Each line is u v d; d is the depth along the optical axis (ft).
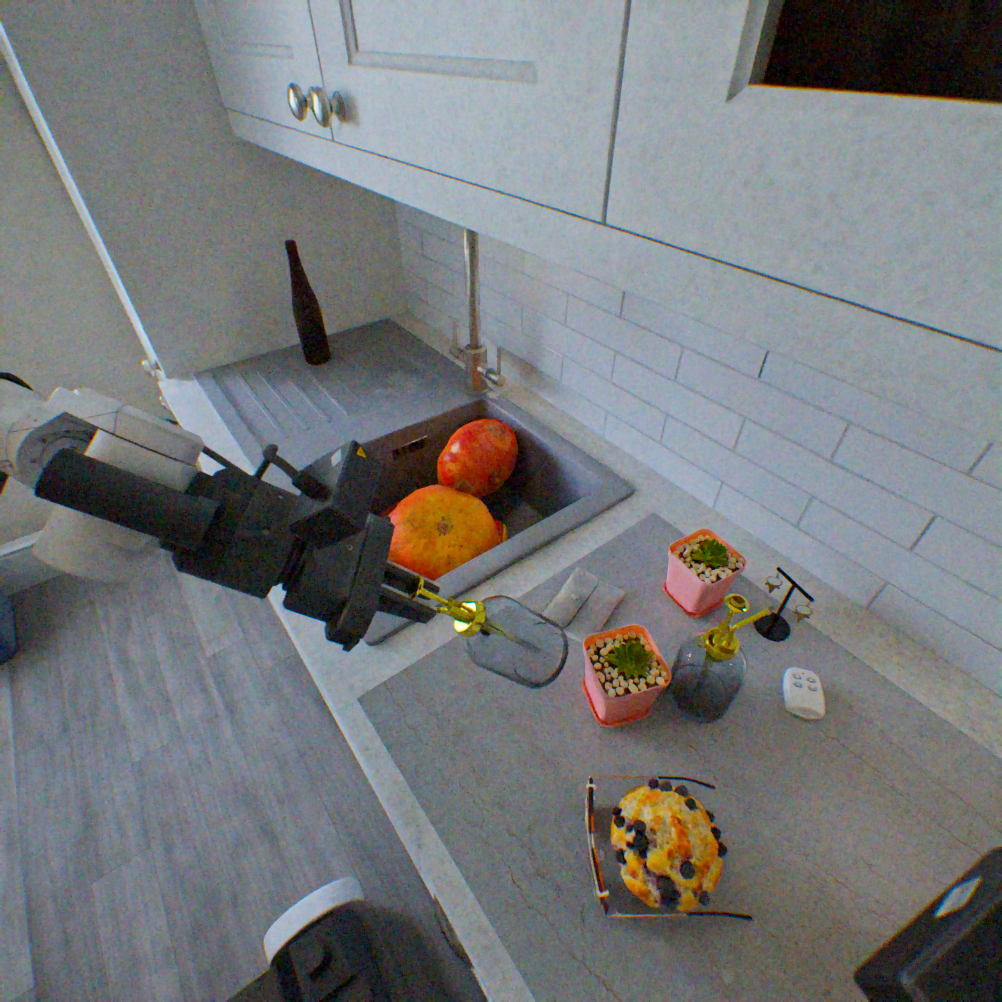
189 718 5.038
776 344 1.132
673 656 2.231
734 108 0.996
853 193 0.902
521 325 3.623
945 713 2.052
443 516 2.746
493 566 2.562
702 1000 1.437
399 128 1.893
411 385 3.849
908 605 2.247
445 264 4.057
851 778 1.867
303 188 3.836
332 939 3.289
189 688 5.267
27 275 4.824
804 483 2.408
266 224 3.813
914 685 2.139
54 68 2.813
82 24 2.790
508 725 2.005
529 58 1.357
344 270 4.342
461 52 1.539
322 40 2.066
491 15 1.398
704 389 2.641
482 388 3.731
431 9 1.565
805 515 2.472
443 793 1.822
